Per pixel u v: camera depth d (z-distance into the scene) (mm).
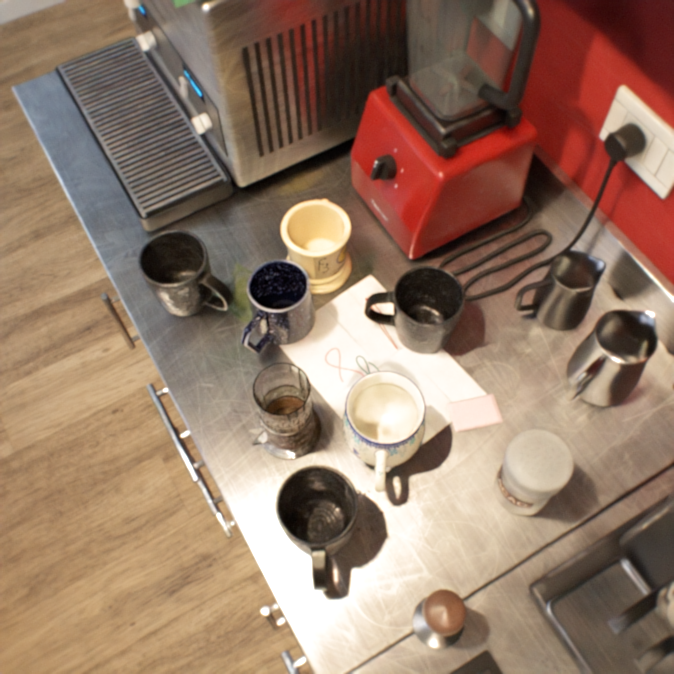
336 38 963
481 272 1037
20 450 1885
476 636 814
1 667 1638
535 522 873
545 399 949
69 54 2595
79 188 1132
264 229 1088
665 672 763
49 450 1883
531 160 997
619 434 924
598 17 847
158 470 1852
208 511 1800
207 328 1009
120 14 2694
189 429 938
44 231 2221
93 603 1701
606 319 897
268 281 978
